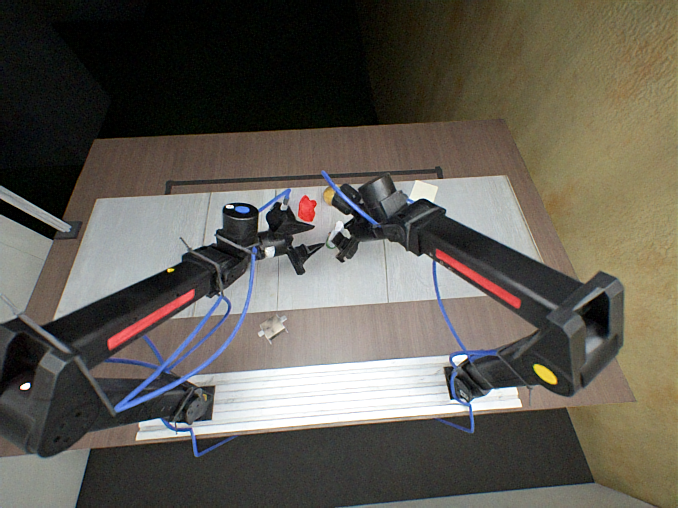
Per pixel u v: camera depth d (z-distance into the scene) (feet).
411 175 3.111
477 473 4.316
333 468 4.338
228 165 3.170
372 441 4.486
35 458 3.654
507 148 3.282
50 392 0.817
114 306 1.057
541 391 2.198
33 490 3.610
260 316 2.443
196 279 1.335
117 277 2.589
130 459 4.389
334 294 2.521
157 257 2.675
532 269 1.000
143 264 2.644
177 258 2.671
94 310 1.018
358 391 2.096
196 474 4.307
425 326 2.408
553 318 0.845
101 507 4.147
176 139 3.338
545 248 2.728
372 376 2.119
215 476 4.296
